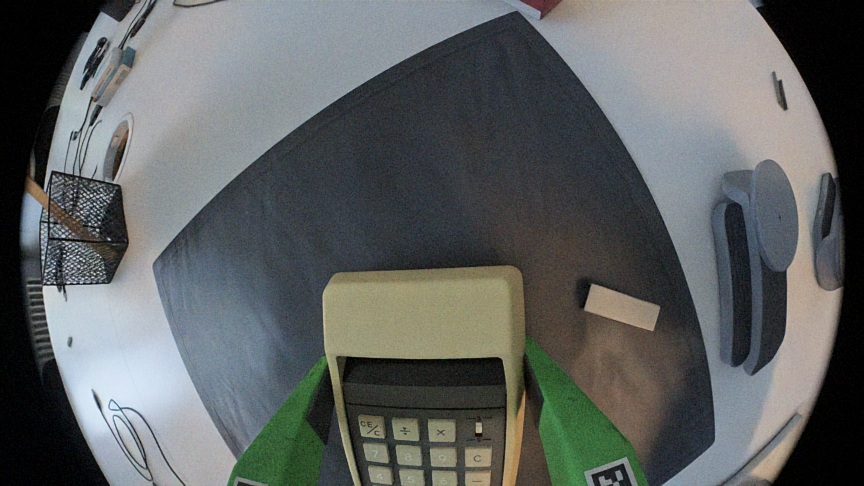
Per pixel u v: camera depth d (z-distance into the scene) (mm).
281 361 154
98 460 265
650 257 130
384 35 153
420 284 104
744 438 108
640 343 129
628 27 133
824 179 91
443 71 147
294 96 159
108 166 208
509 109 142
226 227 161
